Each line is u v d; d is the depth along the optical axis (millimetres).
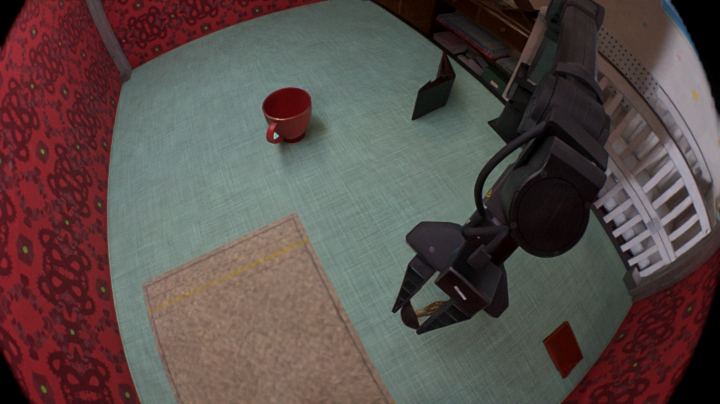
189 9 759
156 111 668
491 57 1610
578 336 383
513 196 156
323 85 695
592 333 381
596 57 189
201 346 387
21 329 131
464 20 1801
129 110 682
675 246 673
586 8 212
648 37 626
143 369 354
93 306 339
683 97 546
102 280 401
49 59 303
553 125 144
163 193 534
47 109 315
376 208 522
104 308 370
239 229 498
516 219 157
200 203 523
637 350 248
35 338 156
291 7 964
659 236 627
